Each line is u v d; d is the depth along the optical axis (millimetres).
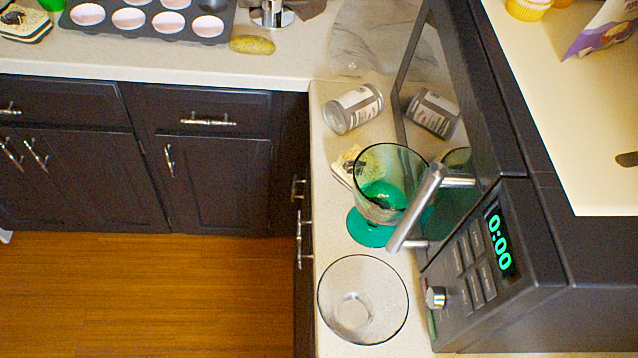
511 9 606
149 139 1118
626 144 497
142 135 1104
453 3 614
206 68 901
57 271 1543
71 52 880
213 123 999
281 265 1661
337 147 829
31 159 1139
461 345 583
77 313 1475
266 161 1184
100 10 920
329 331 639
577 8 643
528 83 535
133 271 1577
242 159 1185
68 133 1057
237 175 1243
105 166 1180
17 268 1532
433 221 633
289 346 1502
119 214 1404
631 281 399
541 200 441
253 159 1175
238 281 1606
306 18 1022
